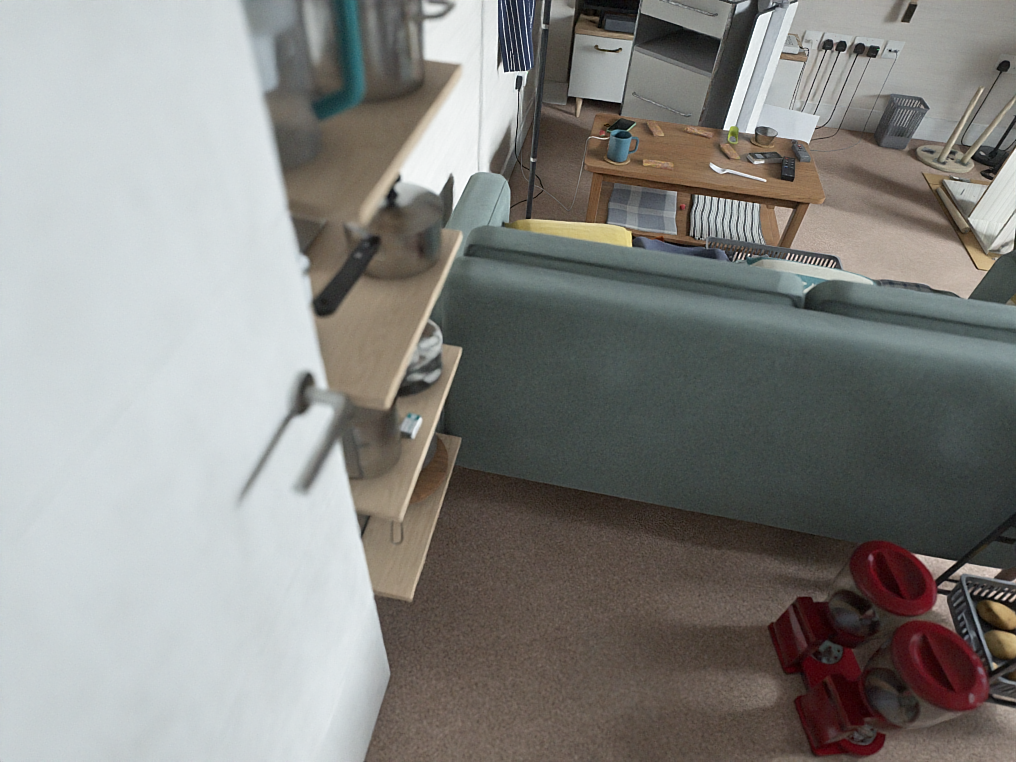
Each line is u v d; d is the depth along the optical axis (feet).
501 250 4.199
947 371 3.824
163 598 1.603
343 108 2.126
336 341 2.917
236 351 1.743
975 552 4.779
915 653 3.841
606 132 8.436
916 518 4.807
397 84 2.572
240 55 1.522
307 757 3.048
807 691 4.840
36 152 1.023
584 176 10.400
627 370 4.292
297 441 2.265
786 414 4.310
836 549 5.750
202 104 1.414
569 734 4.556
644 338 4.062
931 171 11.260
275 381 2.009
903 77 11.564
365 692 4.027
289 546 2.362
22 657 1.179
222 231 1.576
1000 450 4.173
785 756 4.536
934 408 4.012
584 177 10.376
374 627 3.957
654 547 5.658
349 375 2.771
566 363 4.352
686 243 8.357
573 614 5.182
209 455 1.700
